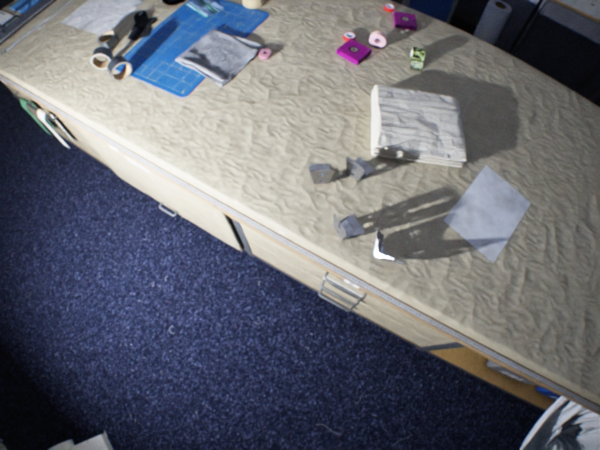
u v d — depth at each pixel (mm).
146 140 1156
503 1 2015
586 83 1974
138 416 1539
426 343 1462
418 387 1623
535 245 1030
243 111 1201
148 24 1400
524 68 1343
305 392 1615
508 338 921
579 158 1169
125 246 1874
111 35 1360
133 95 1236
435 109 1142
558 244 1032
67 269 1814
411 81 1272
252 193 1082
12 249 1848
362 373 1651
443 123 1122
